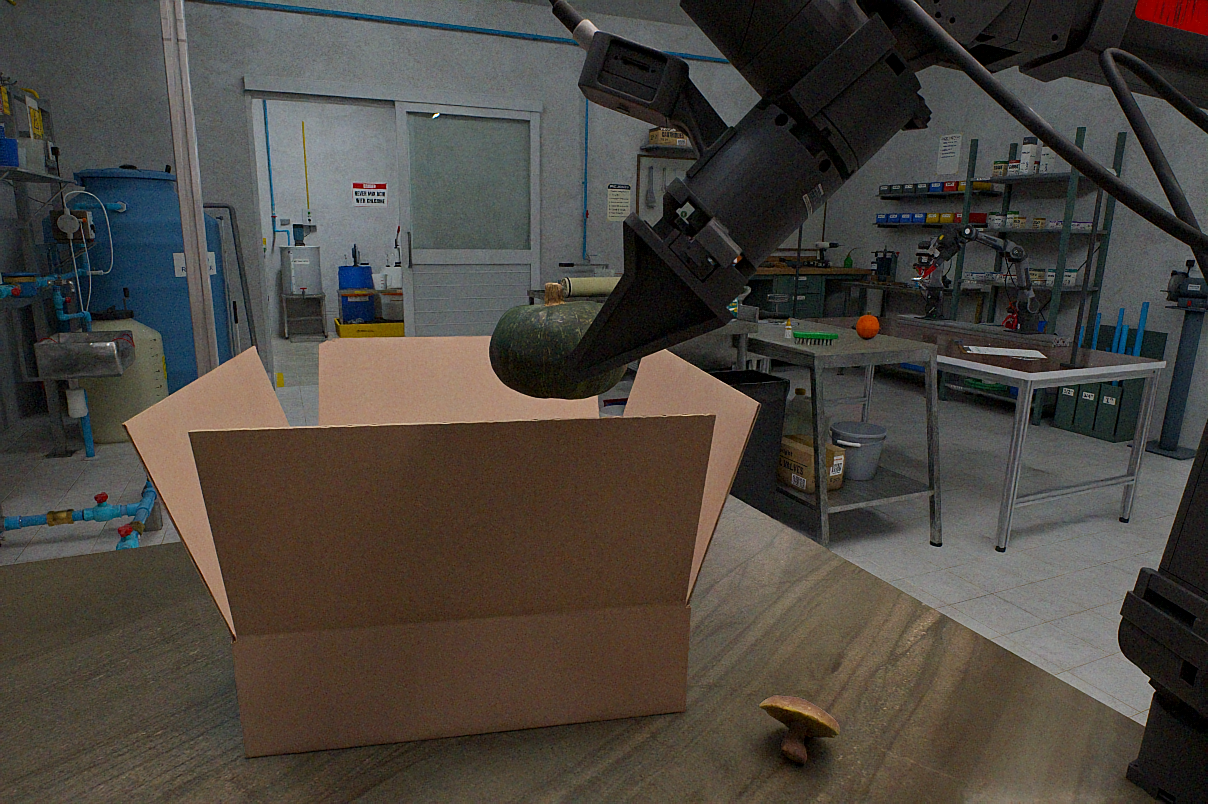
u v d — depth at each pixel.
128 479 3.039
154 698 0.542
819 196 0.341
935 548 2.869
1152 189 4.405
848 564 0.788
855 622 0.669
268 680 0.472
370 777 0.469
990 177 4.936
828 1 0.306
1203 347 4.225
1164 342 4.387
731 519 0.908
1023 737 0.516
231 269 5.119
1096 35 0.314
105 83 4.590
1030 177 4.671
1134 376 2.932
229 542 0.427
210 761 0.479
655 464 0.455
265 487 0.414
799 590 0.729
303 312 8.333
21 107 4.370
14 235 4.095
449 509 0.444
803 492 2.823
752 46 0.322
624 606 0.509
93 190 4.000
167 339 4.096
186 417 0.505
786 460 2.893
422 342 0.796
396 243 8.259
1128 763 0.475
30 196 4.424
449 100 5.383
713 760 0.491
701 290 0.301
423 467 0.426
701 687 0.570
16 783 0.454
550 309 0.361
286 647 0.469
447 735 0.507
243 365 0.654
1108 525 3.121
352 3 5.045
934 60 0.336
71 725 0.509
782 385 2.643
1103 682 2.004
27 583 0.710
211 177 4.944
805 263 6.831
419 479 0.430
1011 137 5.232
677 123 0.350
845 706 0.549
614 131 6.009
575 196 6.001
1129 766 0.473
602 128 5.963
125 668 0.578
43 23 4.396
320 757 0.486
